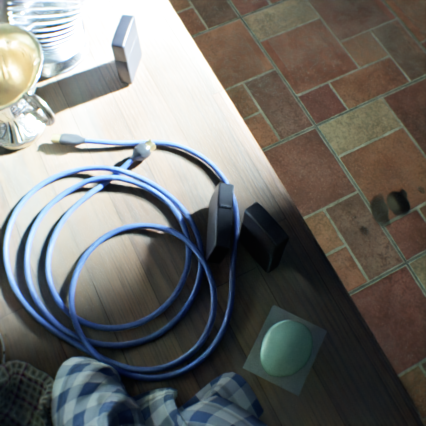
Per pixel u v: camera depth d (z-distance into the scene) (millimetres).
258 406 417
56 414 386
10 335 445
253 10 1767
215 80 541
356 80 1647
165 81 542
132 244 474
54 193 495
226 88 1646
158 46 560
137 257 469
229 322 445
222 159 505
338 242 1441
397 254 1424
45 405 387
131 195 493
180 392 424
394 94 1624
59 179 501
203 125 520
